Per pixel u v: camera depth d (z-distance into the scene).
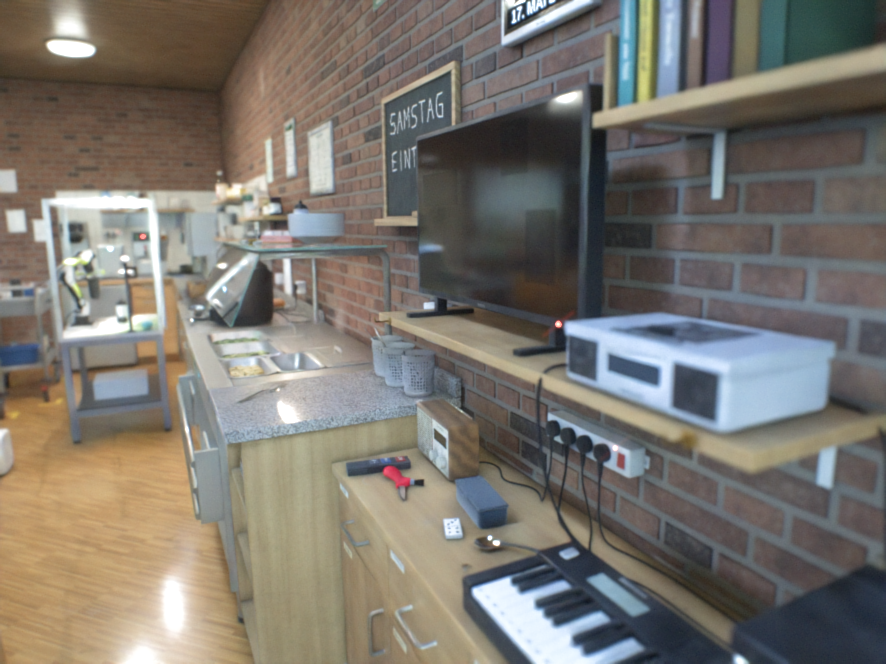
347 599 1.712
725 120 0.868
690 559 1.099
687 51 0.802
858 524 0.818
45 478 3.446
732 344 0.752
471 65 1.658
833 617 0.629
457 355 1.888
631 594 0.951
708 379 0.694
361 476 1.585
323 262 3.246
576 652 0.837
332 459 1.727
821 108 0.769
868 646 0.583
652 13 0.848
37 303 4.839
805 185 0.846
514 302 1.242
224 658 2.005
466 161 1.372
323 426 1.692
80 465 3.636
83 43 4.725
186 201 6.631
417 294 2.141
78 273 4.349
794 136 0.854
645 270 1.141
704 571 1.076
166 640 2.091
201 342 2.773
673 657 0.810
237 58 5.469
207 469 2.024
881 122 0.752
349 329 2.914
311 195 3.309
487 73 1.589
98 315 5.935
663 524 1.159
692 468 1.083
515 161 1.193
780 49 0.678
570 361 0.926
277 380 2.091
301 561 1.730
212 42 4.864
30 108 5.946
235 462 2.041
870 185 0.768
